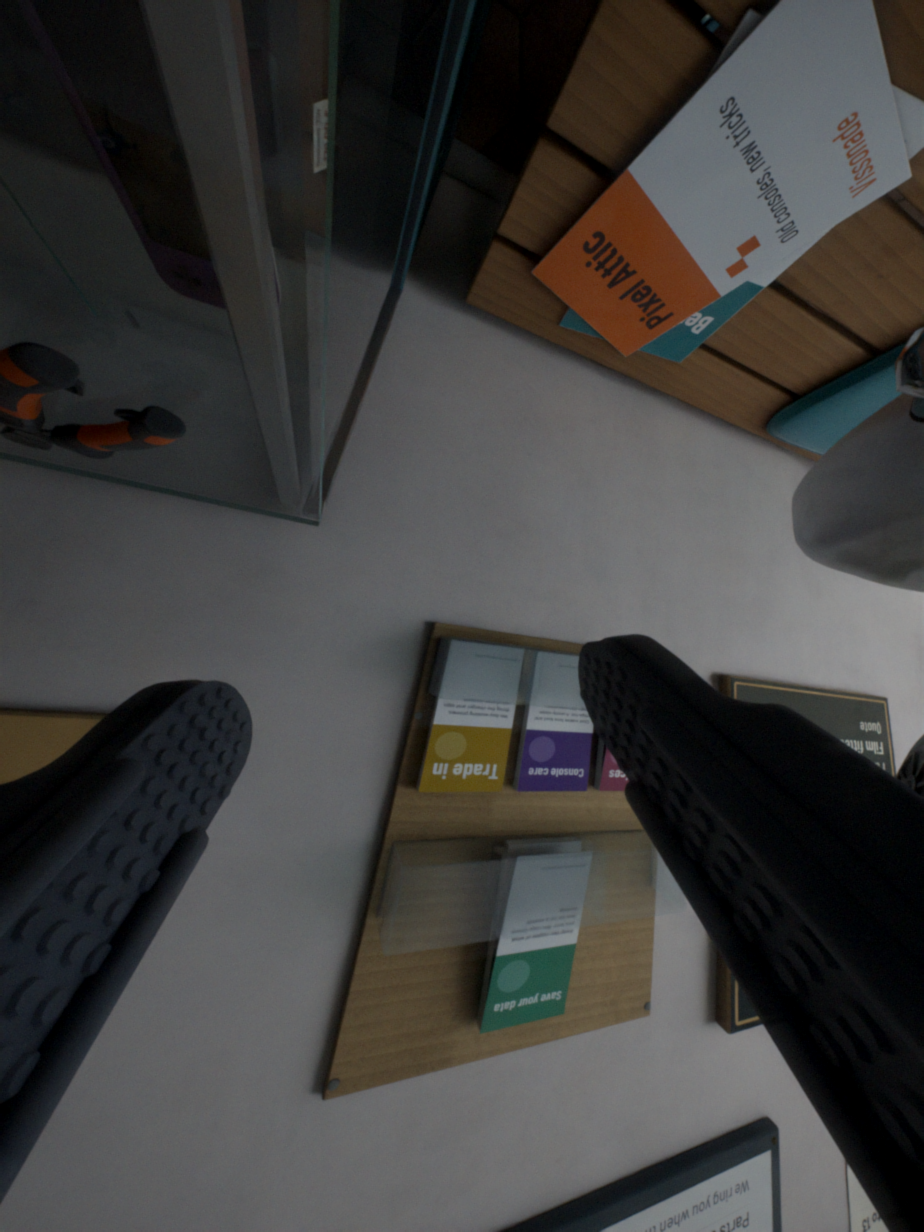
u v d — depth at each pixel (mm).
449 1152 345
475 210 608
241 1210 291
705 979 475
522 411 557
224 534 381
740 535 684
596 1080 404
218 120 89
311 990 333
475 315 562
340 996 339
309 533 412
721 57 286
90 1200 265
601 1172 387
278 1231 295
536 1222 353
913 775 200
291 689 375
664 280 449
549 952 384
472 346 548
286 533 403
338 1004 338
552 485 549
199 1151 289
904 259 403
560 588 517
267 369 174
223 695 69
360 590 419
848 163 331
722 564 650
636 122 328
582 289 473
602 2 271
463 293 562
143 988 296
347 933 351
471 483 500
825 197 356
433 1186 336
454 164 595
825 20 262
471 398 528
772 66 285
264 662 371
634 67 298
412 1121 340
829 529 187
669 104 315
